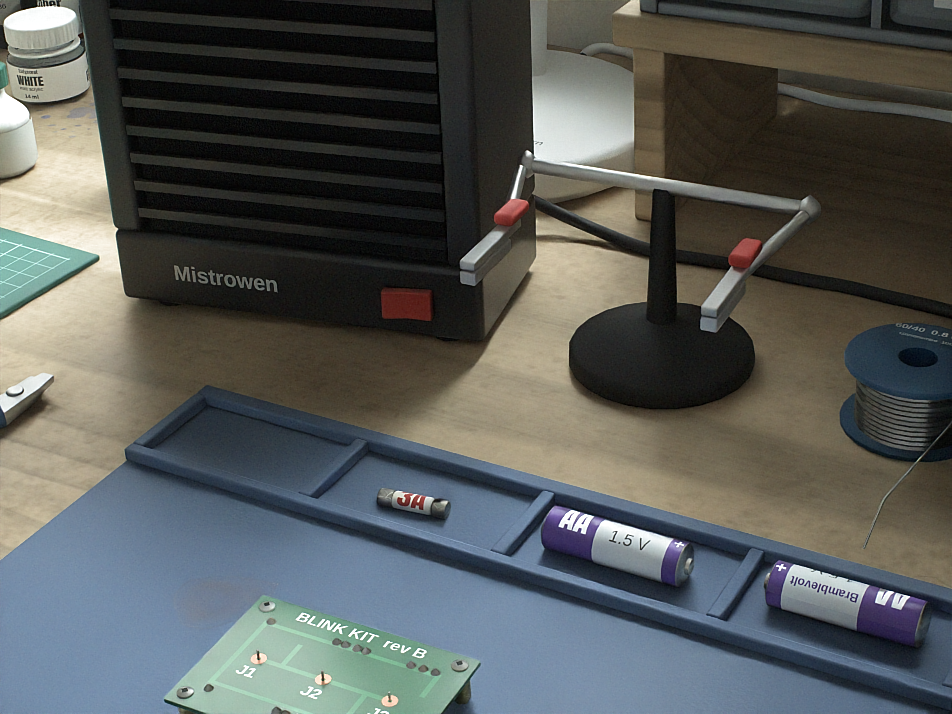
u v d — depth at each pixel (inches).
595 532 21.72
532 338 27.32
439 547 22.18
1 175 33.39
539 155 31.38
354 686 19.40
